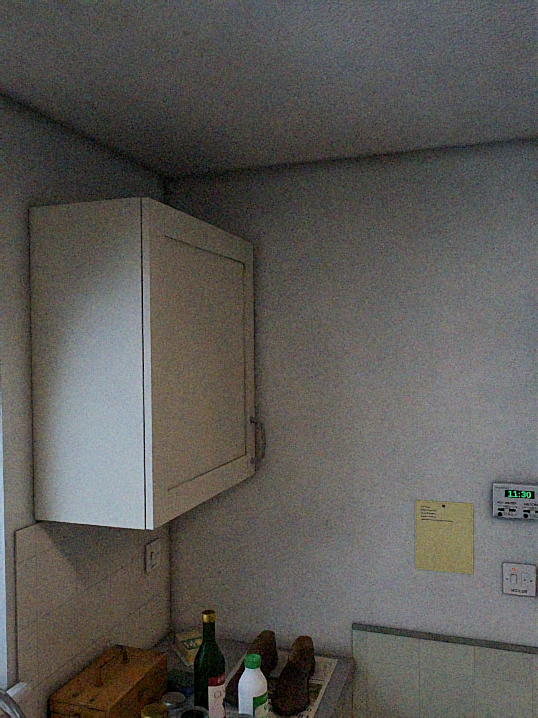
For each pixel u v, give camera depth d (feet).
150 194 6.547
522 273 5.687
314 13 3.487
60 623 5.119
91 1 3.346
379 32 3.704
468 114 5.027
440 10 3.468
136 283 4.513
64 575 5.168
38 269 4.778
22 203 4.738
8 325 4.597
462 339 5.866
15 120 4.668
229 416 5.941
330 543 6.318
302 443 6.386
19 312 4.706
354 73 4.256
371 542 6.186
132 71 4.194
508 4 3.413
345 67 4.163
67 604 5.204
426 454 5.996
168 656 6.338
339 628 6.310
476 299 5.818
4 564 4.561
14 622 4.652
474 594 5.888
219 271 5.722
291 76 4.294
